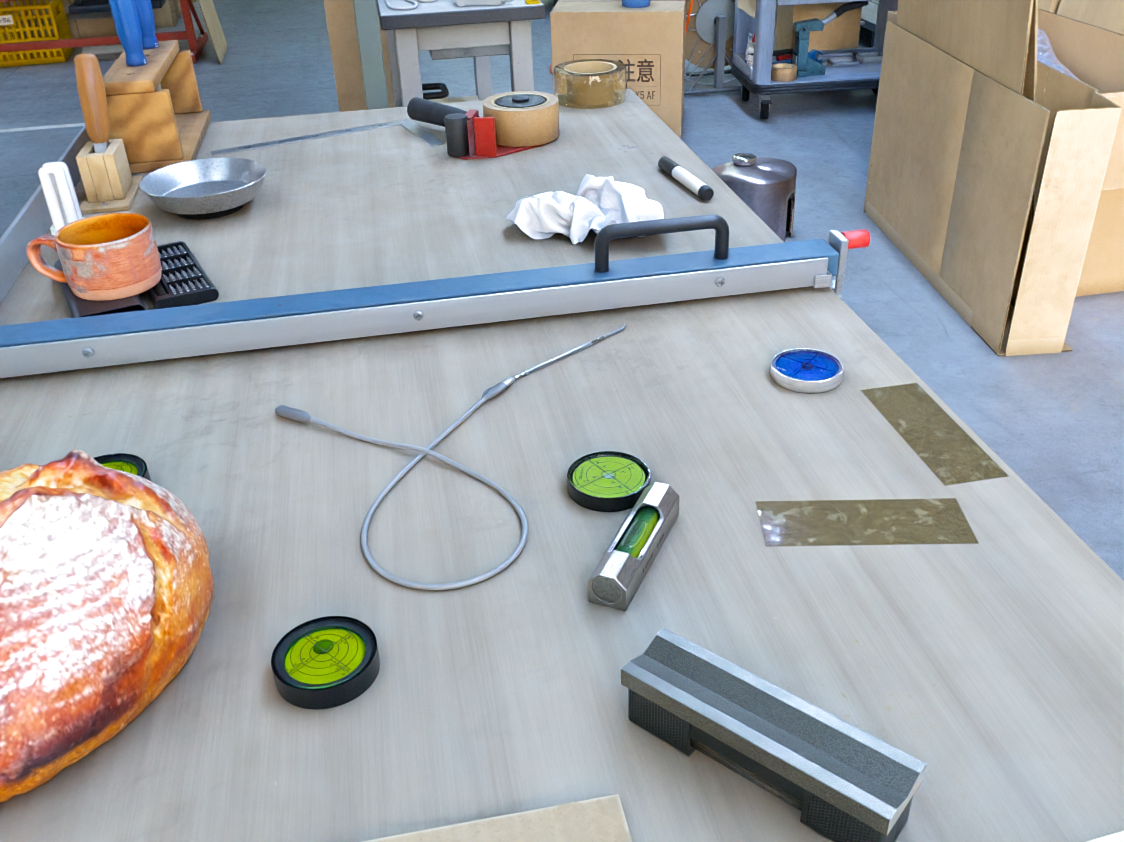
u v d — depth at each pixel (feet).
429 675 1.962
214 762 1.801
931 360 8.332
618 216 3.877
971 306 8.763
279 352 3.112
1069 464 7.036
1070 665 1.934
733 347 3.052
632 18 12.726
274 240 3.891
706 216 3.249
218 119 15.158
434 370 2.987
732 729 1.663
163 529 1.975
